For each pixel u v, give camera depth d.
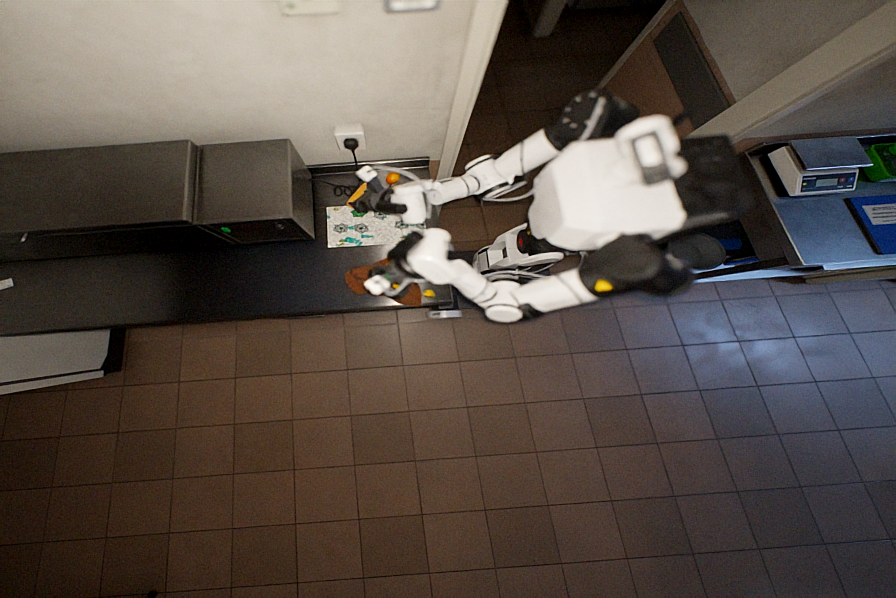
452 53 0.661
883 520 1.542
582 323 1.836
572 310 1.859
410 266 0.646
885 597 1.459
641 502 1.582
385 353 1.810
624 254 0.519
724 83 1.170
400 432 1.693
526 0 2.489
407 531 1.567
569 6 2.404
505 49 2.433
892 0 0.706
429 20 0.585
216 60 0.637
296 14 0.519
